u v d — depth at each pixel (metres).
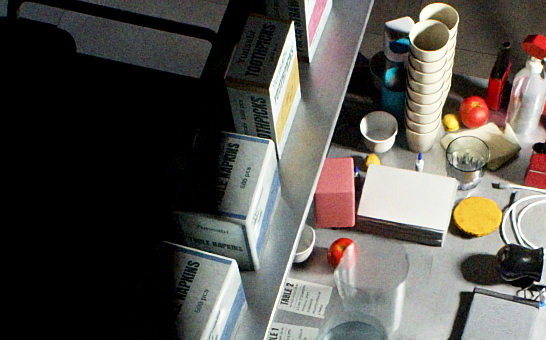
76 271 1.960
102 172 1.914
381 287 1.885
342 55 1.617
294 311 1.862
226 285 1.276
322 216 1.841
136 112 2.134
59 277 1.954
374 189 1.912
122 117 2.130
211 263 1.287
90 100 2.030
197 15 3.393
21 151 2.095
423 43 1.817
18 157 1.936
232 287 1.299
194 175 1.349
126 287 1.409
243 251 1.384
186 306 1.258
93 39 3.346
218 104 1.574
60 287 1.944
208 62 1.593
